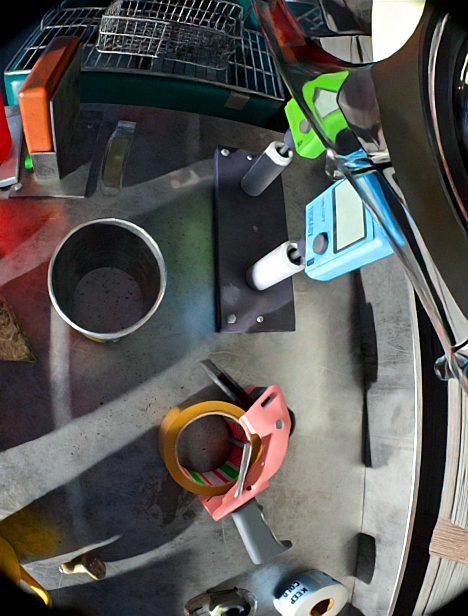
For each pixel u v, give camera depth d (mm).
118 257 307
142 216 364
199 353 362
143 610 255
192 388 351
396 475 363
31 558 222
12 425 261
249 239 401
